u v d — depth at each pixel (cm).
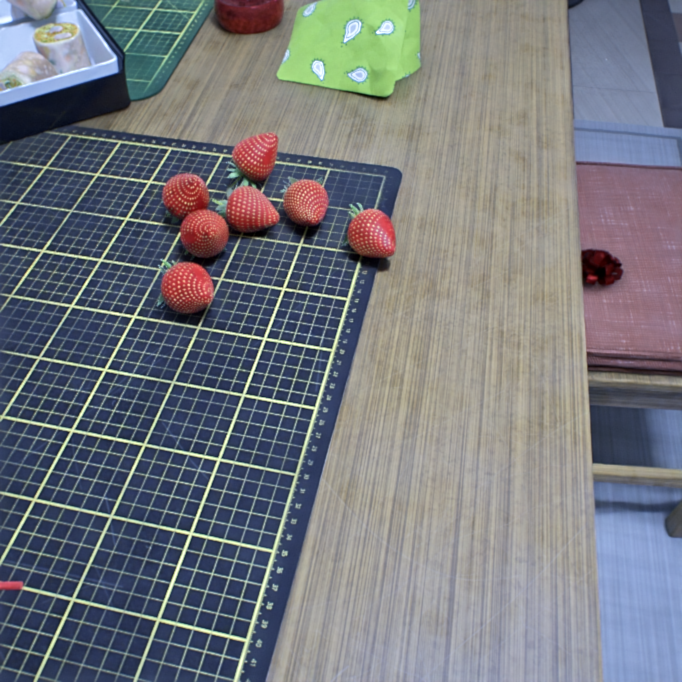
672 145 189.0
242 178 61.0
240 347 49.0
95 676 35.5
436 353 48.8
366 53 67.9
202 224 51.1
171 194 53.7
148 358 48.5
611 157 185.9
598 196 101.3
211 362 48.2
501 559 39.4
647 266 91.9
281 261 54.4
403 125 66.2
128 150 63.7
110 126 66.5
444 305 51.6
